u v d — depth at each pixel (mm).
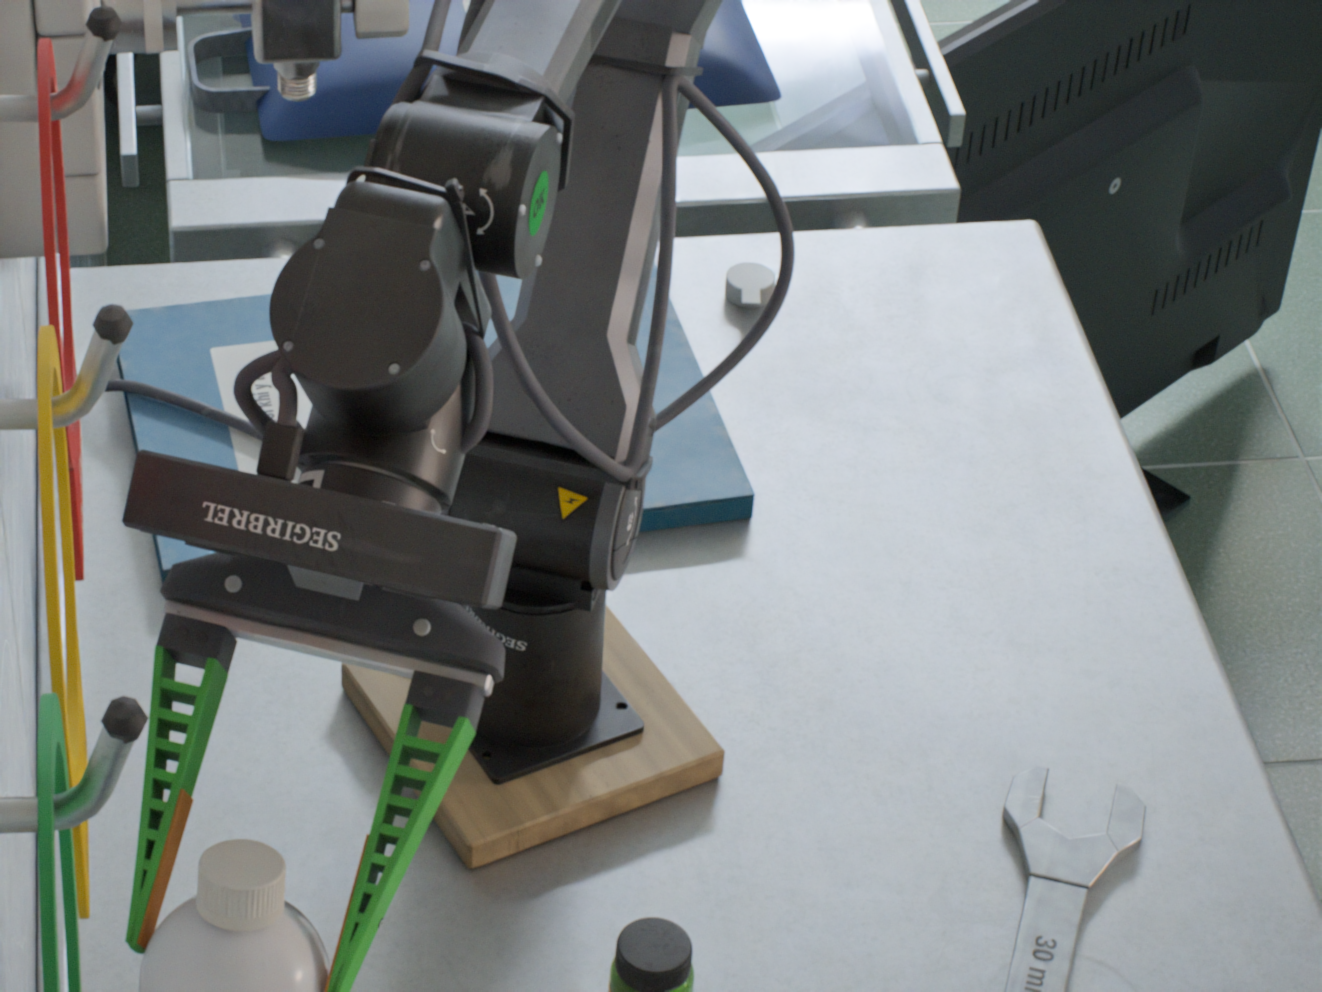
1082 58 2581
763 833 1406
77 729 857
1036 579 1537
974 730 1457
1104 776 1434
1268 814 1417
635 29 1339
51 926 662
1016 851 1399
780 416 1632
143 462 1021
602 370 1338
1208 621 2840
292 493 1010
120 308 778
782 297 1389
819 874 1387
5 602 1214
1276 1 2774
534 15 1162
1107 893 1380
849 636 1505
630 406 1336
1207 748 1449
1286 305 3203
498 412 1348
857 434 1622
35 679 1405
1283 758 2707
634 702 1445
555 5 1166
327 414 1047
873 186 1861
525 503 1336
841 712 1465
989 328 1691
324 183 1861
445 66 1120
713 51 1915
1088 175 2640
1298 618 2843
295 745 1447
